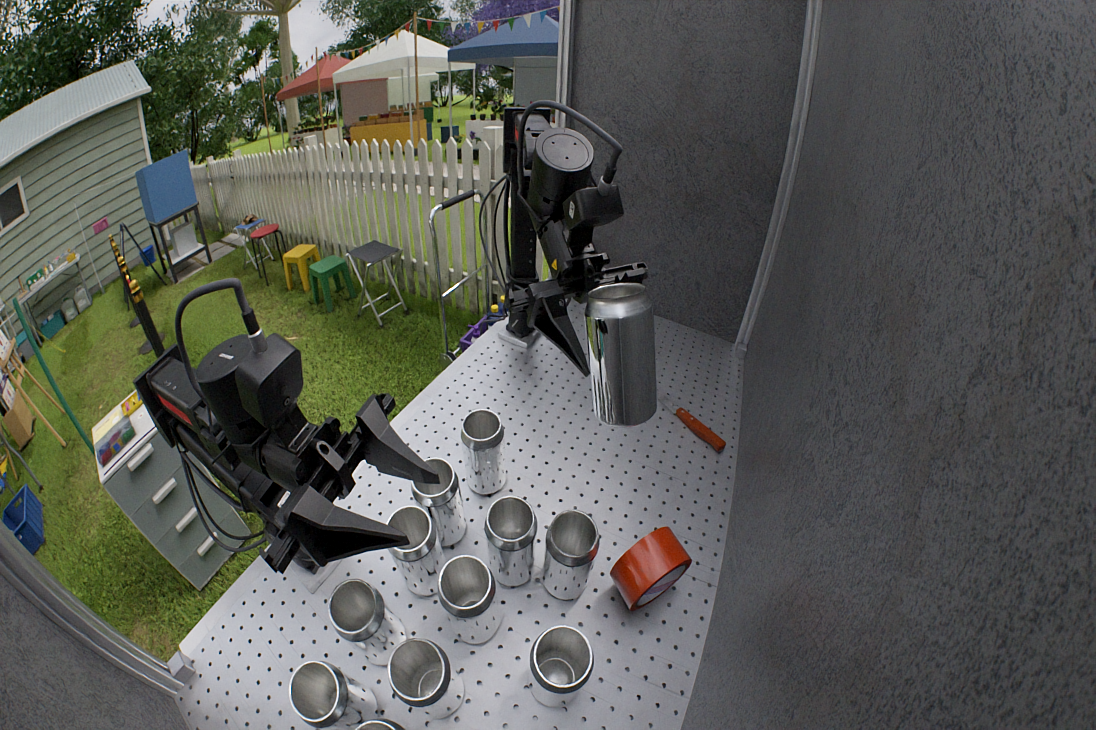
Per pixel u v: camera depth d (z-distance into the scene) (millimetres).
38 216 1779
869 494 177
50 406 1414
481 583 427
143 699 177
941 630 73
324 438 263
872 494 173
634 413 334
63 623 115
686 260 887
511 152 632
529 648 398
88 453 1265
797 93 551
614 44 709
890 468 161
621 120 797
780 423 430
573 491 582
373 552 479
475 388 757
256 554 1170
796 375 415
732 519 514
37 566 105
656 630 412
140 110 2895
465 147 1909
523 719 331
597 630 416
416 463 262
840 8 324
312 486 238
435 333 2402
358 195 2473
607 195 313
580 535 461
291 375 232
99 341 2203
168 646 766
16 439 959
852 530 183
